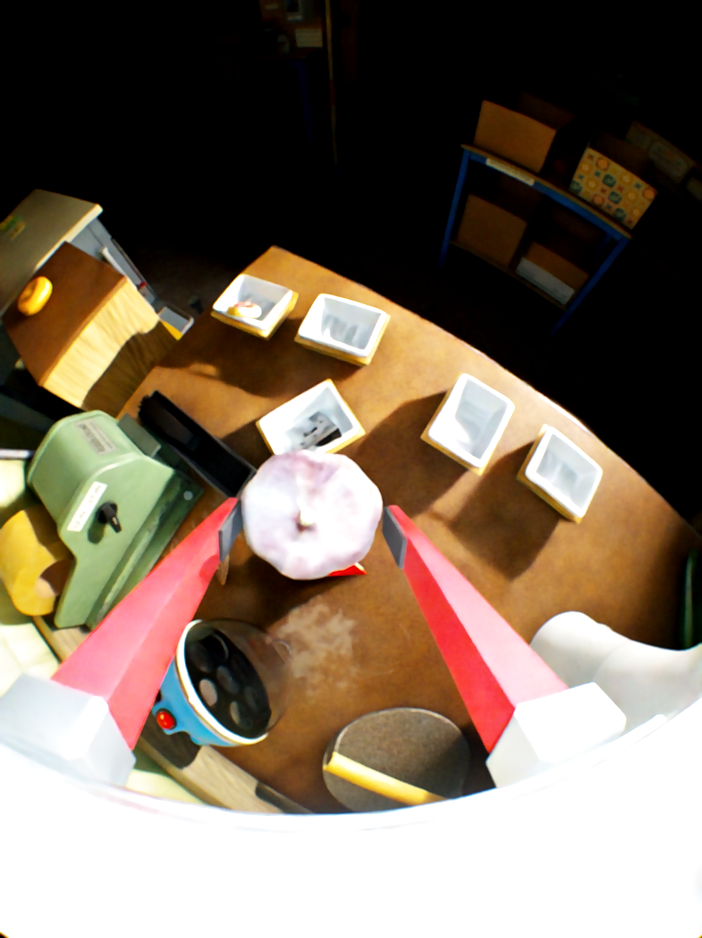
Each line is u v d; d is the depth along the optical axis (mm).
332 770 314
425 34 1701
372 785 306
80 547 328
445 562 92
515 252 1312
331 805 351
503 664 51
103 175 2230
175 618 65
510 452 482
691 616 358
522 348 1483
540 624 417
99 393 601
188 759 325
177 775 292
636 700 192
